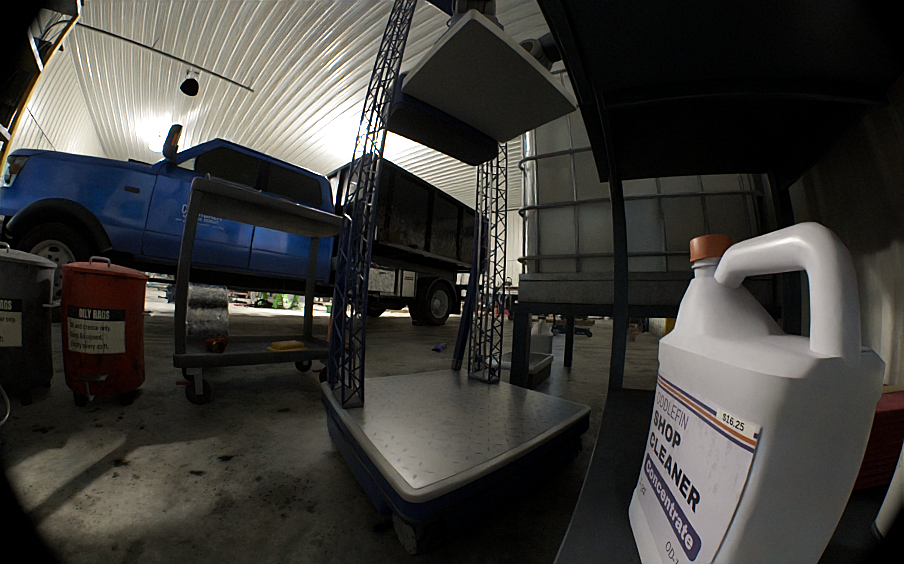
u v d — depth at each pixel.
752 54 0.150
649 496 0.166
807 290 0.422
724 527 0.072
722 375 0.112
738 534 0.062
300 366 1.357
